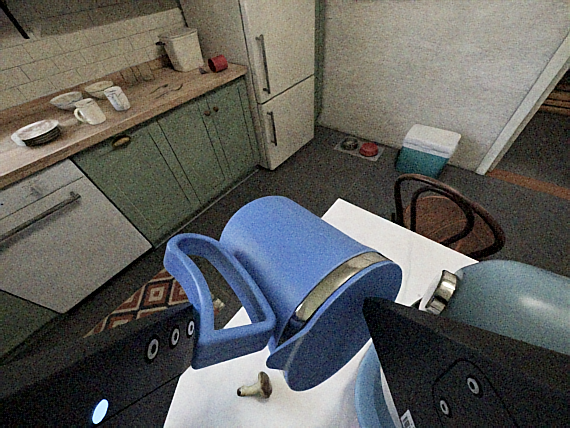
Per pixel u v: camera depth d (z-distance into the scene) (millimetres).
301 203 1939
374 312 98
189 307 101
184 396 401
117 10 1390
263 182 2156
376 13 1754
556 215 1655
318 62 2196
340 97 2366
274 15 1471
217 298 1458
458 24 1522
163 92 1362
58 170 1056
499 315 143
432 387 60
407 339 71
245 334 88
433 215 1182
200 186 1746
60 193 1102
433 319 69
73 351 52
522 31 1375
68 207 1151
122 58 1505
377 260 111
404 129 2165
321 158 2325
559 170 1944
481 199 1808
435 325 63
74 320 1441
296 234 130
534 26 1337
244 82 1644
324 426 361
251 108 1818
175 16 1628
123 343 60
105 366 54
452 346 52
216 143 1687
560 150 2108
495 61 1522
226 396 396
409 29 1692
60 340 1369
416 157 1917
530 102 1528
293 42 1693
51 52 1263
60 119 1227
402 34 1735
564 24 1270
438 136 1824
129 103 1248
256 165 2241
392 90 2020
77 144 1050
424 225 1145
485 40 1491
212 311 92
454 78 1707
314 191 2021
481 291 157
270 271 121
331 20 1975
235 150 1871
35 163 971
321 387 394
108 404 54
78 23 1293
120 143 1191
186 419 381
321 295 98
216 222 1878
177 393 405
